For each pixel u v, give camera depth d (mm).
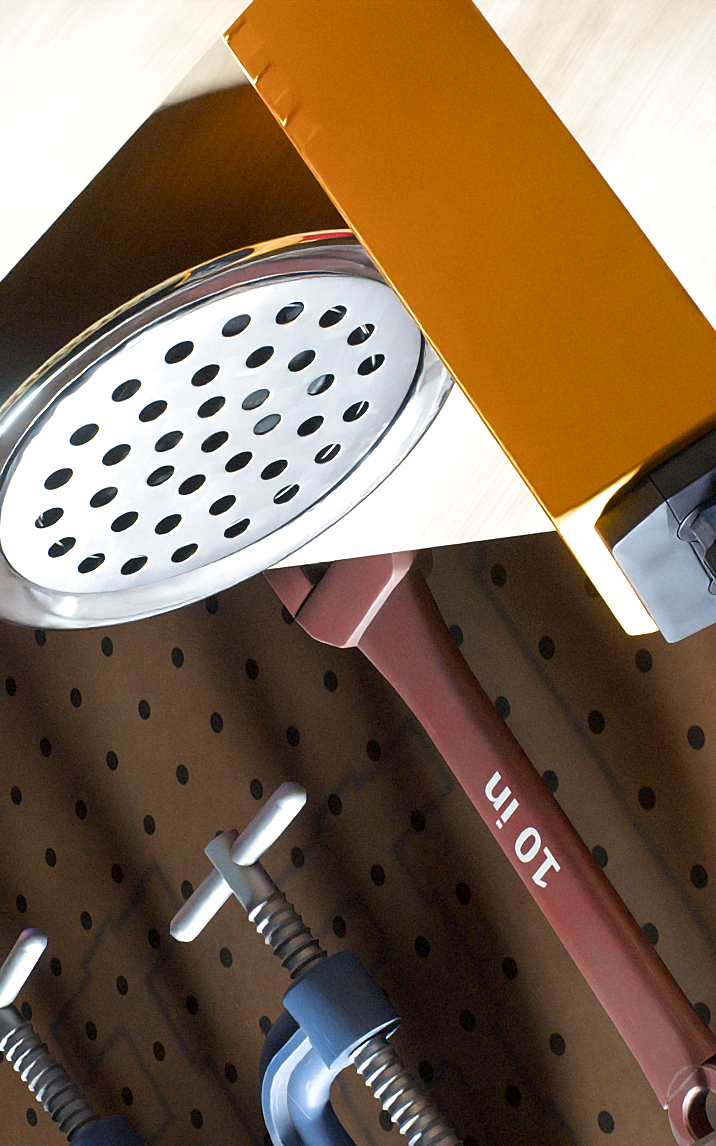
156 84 488
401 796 934
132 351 592
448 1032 930
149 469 626
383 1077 896
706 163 689
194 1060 1024
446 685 884
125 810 1037
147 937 1036
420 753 926
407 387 652
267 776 980
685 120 672
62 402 595
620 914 847
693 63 657
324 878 965
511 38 619
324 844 963
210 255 626
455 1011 927
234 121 596
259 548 671
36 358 624
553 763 885
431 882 928
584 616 870
